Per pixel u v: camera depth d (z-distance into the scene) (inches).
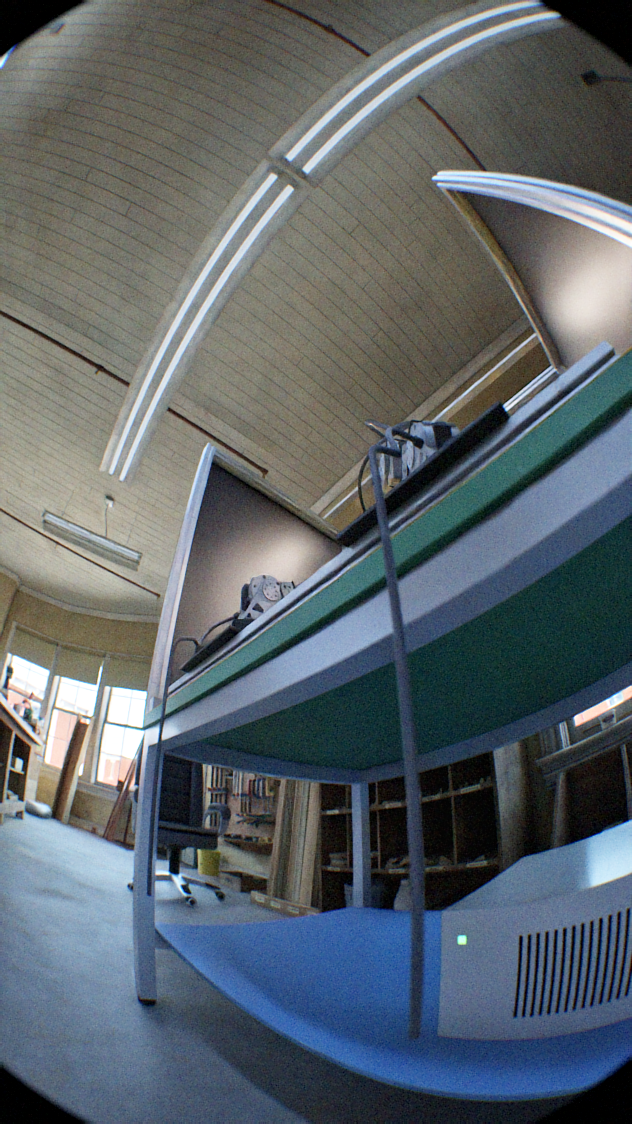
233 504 57.29
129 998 15.22
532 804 46.74
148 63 25.57
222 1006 18.86
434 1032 7.05
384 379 106.29
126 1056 6.61
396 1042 6.92
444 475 13.20
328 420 118.20
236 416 116.41
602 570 13.22
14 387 94.18
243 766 37.00
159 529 156.18
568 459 8.78
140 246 70.36
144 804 27.69
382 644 13.19
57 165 41.86
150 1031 11.13
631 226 6.40
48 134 31.66
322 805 65.09
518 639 17.83
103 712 179.10
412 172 57.74
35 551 165.91
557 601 15.04
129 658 195.26
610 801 34.83
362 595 14.22
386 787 58.37
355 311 90.09
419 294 84.69
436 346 96.43
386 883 52.87
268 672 18.09
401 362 101.54
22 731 89.22
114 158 47.50
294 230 72.37
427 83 28.35
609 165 33.72
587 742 42.71
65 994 10.71
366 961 18.08
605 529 8.47
